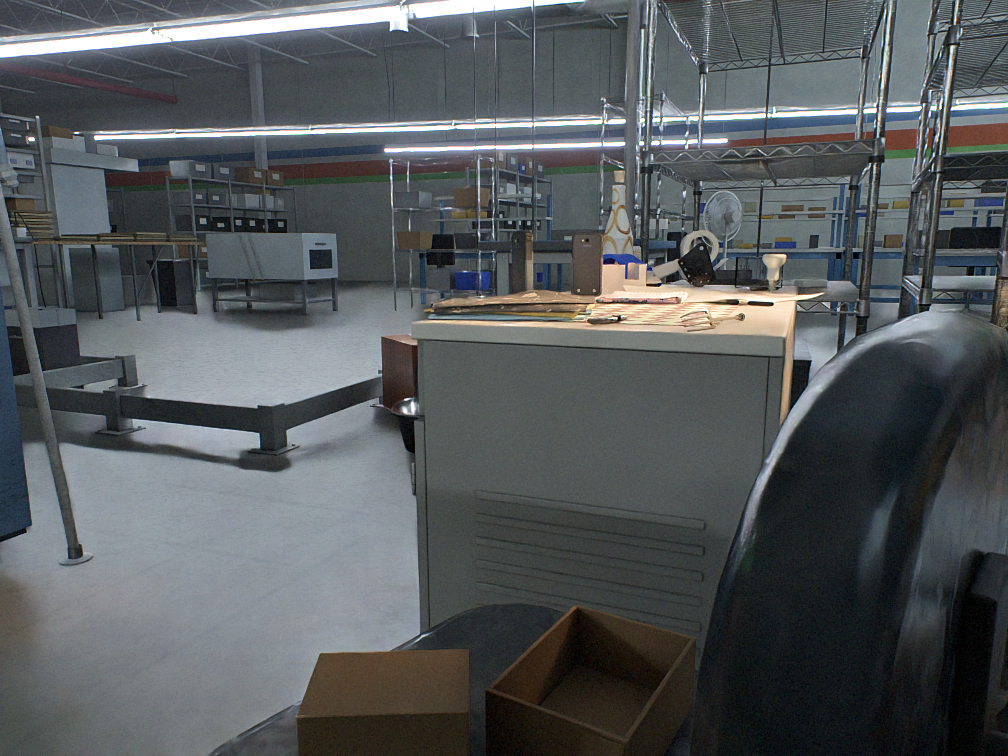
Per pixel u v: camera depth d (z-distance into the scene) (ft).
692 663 1.958
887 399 0.819
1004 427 1.180
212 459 9.718
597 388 3.125
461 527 3.504
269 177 51.045
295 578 6.230
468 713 1.607
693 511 3.059
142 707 4.518
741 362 2.882
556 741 1.658
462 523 3.498
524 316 3.440
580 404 3.167
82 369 13.718
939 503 0.794
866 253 6.167
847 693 0.671
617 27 47.224
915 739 0.848
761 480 0.804
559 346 3.170
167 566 6.486
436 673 1.693
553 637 2.019
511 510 3.385
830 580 0.700
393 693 1.620
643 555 3.177
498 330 3.253
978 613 1.025
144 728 4.323
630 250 6.027
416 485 3.561
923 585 0.776
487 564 3.473
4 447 6.406
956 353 0.924
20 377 12.657
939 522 0.809
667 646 2.008
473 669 2.173
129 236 27.111
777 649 0.696
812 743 0.671
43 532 7.285
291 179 58.674
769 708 0.686
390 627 5.422
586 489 3.225
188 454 9.958
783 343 2.813
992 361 1.030
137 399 10.911
